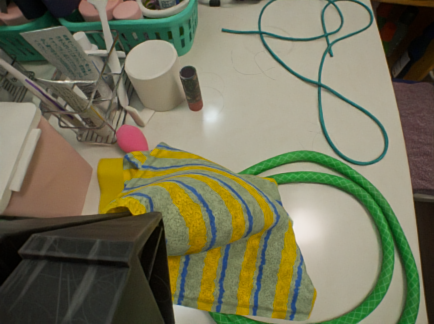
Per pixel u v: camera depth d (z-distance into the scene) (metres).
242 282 0.264
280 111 0.361
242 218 0.205
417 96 0.712
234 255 0.267
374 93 0.366
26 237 0.055
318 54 0.398
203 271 0.263
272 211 0.242
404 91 0.746
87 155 0.351
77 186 0.302
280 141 0.343
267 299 0.257
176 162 0.286
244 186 0.233
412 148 0.659
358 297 0.266
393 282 0.269
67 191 0.280
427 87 0.729
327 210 0.306
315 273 0.280
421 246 0.973
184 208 0.159
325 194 0.314
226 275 0.265
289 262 0.253
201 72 0.394
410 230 0.289
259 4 0.452
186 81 0.301
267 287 0.259
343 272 0.278
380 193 0.296
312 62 0.392
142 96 0.342
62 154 0.263
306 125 0.351
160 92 0.330
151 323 0.054
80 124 0.335
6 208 0.189
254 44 0.412
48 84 0.244
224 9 0.450
